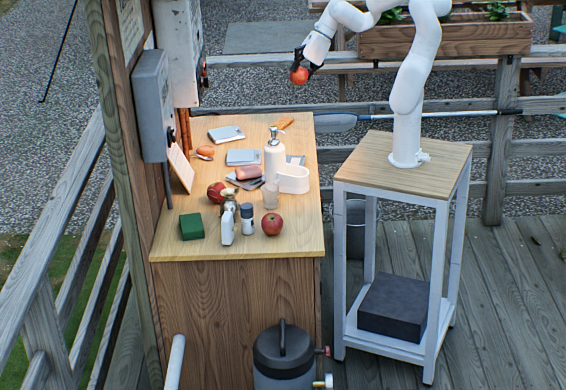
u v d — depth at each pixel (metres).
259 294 2.333
